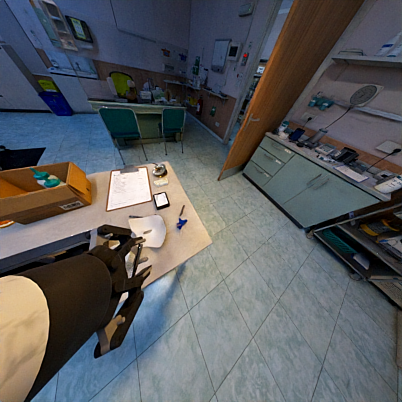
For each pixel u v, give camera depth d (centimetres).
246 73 192.8
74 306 7.1
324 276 117.7
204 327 80.1
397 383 78.4
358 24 98.7
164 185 66.7
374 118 105.2
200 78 300.7
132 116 138.1
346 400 70.3
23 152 158.1
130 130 151.8
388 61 83.7
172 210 56.5
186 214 56.4
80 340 7.4
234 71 211.2
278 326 86.9
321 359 79.6
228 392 65.2
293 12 67.4
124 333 11.6
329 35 98.3
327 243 128.6
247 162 208.5
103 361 64.8
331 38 102.5
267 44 340.4
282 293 101.5
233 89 224.6
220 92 246.2
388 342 91.9
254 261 115.5
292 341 82.9
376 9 91.3
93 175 62.5
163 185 66.6
